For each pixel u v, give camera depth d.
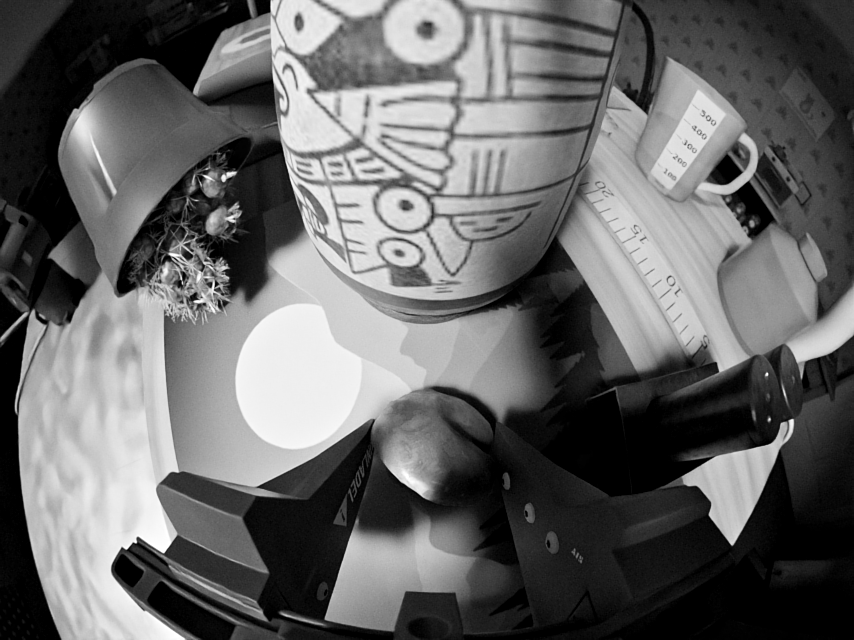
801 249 0.104
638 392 0.121
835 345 0.079
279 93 0.061
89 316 0.183
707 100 0.135
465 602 0.108
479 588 0.111
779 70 0.383
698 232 0.220
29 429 0.116
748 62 0.532
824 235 0.490
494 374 0.154
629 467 0.107
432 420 0.109
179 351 0.148
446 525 0.124
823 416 0.511
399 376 0.152
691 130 0.166
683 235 0.214
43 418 0.129
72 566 0.078
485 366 0.156
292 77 0.052
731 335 0.175
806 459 0.593
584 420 0.146
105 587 0.086
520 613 0.105
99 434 0.143
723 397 0.070
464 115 0.050
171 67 1.199
